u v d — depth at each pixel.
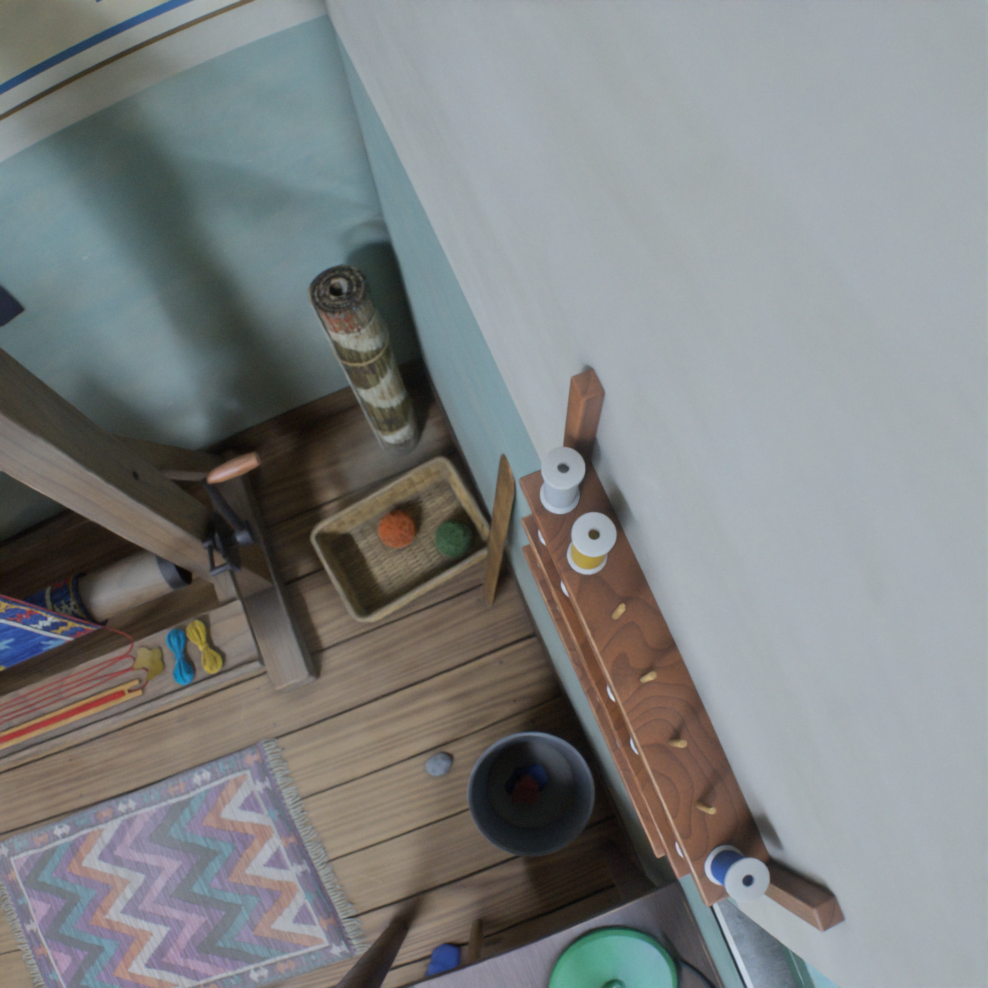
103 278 1.186
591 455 0.508
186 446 1.820
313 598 1.859
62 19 0.731
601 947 0.933
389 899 1.658
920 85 0.113
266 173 1.143
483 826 1.474
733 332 0.235
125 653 1.475
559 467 0.464
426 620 1.835
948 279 0.131
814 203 0.163
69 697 1.452
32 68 0.770
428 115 0.566
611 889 1.647
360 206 1.311
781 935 0.485
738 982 0.776
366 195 1.290
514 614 1.831
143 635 1.847
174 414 1.668
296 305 1.499
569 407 0.448
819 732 0.290
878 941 0.293
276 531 1.908
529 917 1.636
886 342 0.159
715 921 0.778
